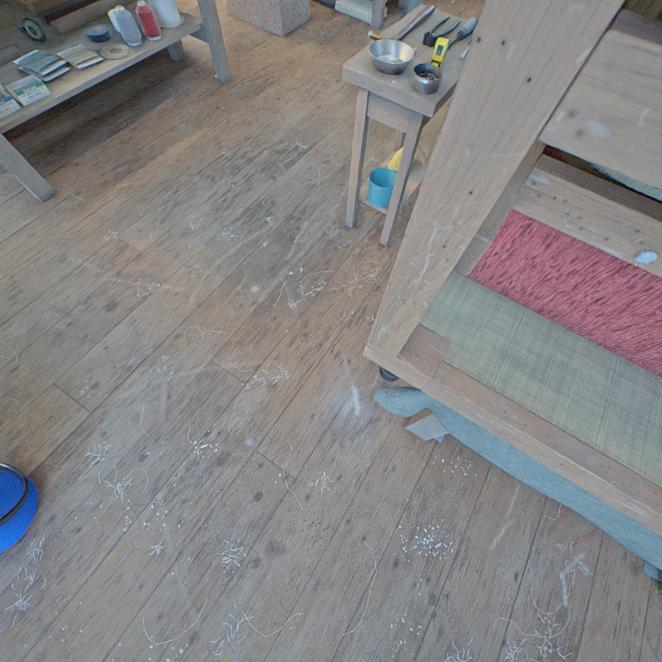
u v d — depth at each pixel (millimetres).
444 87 771
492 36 133
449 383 429
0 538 742
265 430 946
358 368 1047
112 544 806
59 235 1201
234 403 974
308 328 1098
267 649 739
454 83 783
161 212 1278
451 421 612
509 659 757
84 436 909
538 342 466
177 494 862
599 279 388
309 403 988
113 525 823
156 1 1349
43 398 946
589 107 134
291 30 1952
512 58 135
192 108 1574
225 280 1160
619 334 433
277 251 1231
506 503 901
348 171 1448
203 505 854
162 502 852
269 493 876
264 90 1674
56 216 1238
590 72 126
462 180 189
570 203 319
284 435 943
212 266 1182
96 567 785
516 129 154
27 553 788
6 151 1096
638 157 137
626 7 498
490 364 446
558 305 451
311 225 1297
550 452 406
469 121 163
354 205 1192
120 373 992
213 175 1384
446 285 499
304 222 1302
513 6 123
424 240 243
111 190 1312
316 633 756
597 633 789
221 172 1395
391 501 885
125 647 726
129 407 950
